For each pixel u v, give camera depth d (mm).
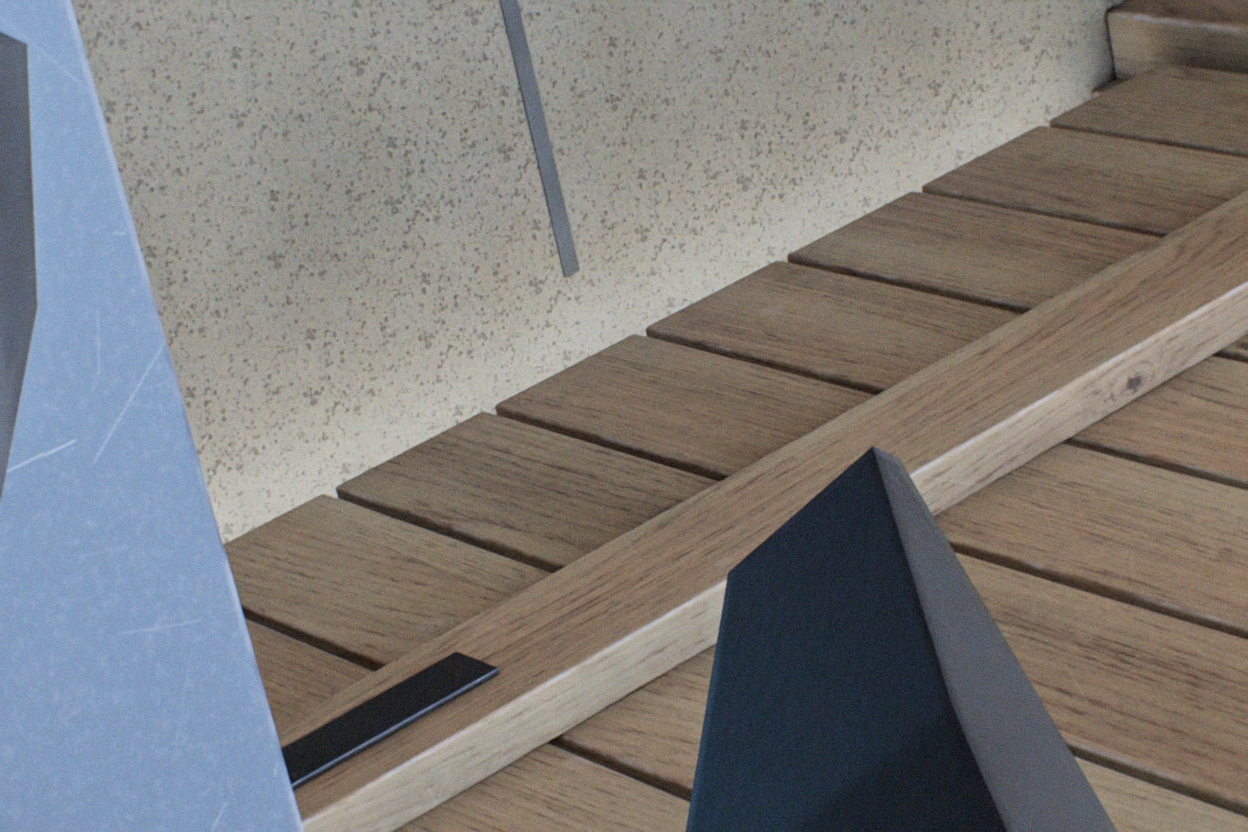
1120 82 2057
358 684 1447
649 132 1857
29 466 518
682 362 1756
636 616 1448
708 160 1885
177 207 1686
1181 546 1453
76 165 514
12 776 525
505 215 1808
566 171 1827
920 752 138
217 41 1684
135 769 539
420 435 1798
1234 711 1320
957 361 1618
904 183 1976
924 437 1549
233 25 1688
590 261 1847
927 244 1831
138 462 530
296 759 1390
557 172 1824
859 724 142
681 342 1790
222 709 547
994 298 1744
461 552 1605
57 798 531
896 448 1544
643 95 1850
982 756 136
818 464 1547
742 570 154
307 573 1621
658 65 1853
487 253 1805
